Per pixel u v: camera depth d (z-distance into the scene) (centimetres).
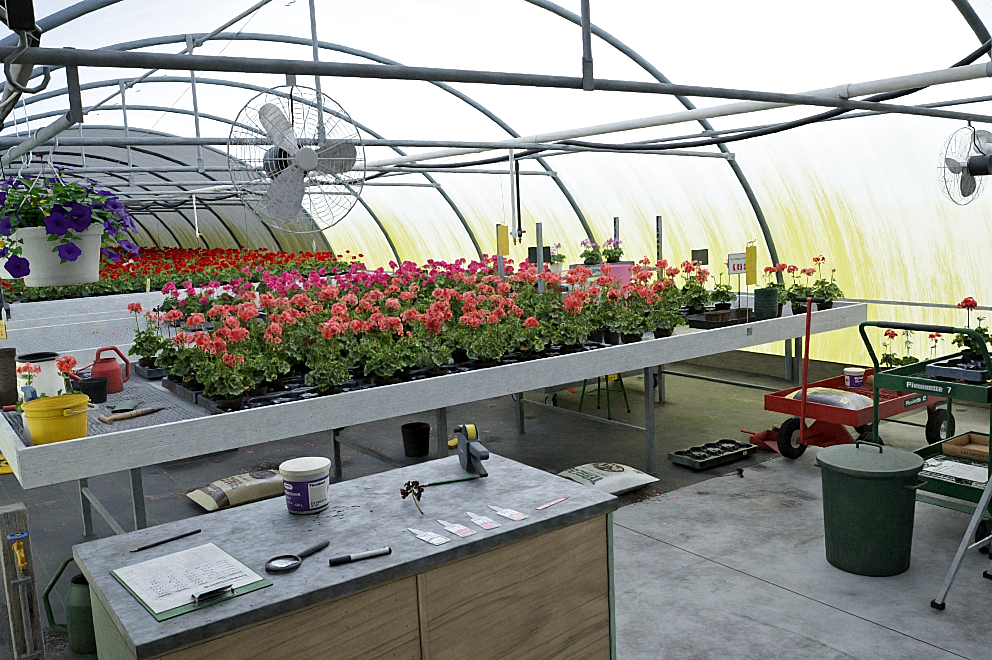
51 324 765.0
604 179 836.8
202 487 505.8
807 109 607.0
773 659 303.3
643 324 488.6
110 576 181.9
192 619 160.2
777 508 451.0
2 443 348.5
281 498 228.0
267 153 253.8
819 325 565.2
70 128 1223.3
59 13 410.3
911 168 597.8
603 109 732.1
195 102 662.3
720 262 799.6
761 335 531.3
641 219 845.2
